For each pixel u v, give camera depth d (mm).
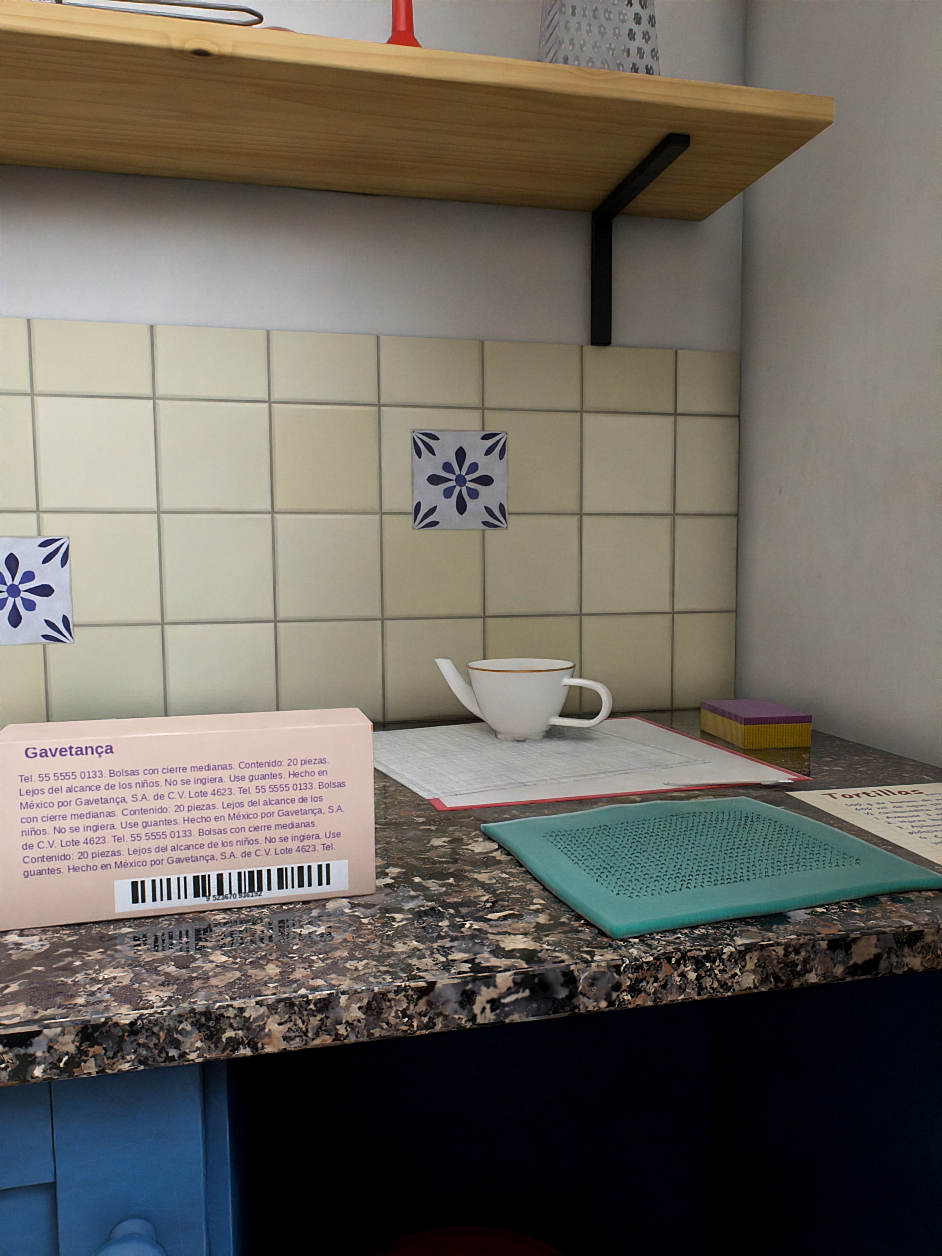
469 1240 980
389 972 385
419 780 714
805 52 902
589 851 531
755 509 1014
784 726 830
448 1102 1017
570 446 996
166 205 889
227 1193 424
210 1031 361
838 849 528
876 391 814
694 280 1017
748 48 1002
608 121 775
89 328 878
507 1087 1032
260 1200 978
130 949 410
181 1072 395
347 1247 1005
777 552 974
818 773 733
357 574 956
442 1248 979
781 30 940
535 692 836
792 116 771
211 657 929
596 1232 1073
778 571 973
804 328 916
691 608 1045
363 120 770
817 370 897
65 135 793
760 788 687
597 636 1022
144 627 912
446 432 963
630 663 1033
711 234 1017
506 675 832
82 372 880
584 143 815
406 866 518
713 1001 1082
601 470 1006
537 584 1001
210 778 448
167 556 912
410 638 974
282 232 915
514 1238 977
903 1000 767
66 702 902
